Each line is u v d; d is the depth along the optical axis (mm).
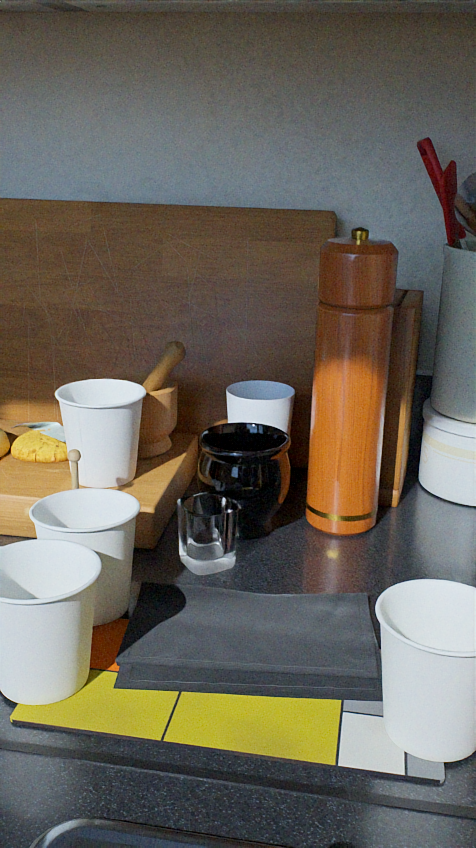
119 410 815
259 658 644
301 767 545
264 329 988
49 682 586
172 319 1005
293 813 509
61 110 1022
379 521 890
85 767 541
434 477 948
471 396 896
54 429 948
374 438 828
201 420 1018
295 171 997
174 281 998
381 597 566
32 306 1032
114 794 520
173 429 1025
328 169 990
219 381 1007
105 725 575
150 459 920
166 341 1010
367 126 968
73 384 869
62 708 590
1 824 496
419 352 1041
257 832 494
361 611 715
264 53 962
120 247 1002
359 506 845
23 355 1043
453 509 922
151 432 904
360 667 636
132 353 1020
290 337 985
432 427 941
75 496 729
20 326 1038
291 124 981
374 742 565
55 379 1041
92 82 1005
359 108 963
